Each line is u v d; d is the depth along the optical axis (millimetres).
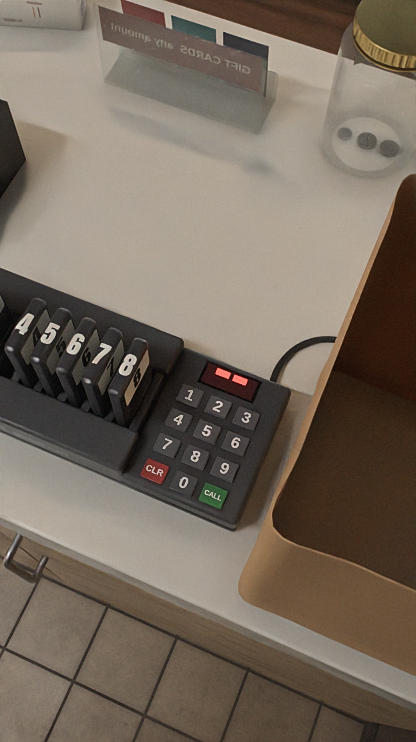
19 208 796
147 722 1421
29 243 778
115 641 1480
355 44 693
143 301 752
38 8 877
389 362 665
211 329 740
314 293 758
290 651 650
